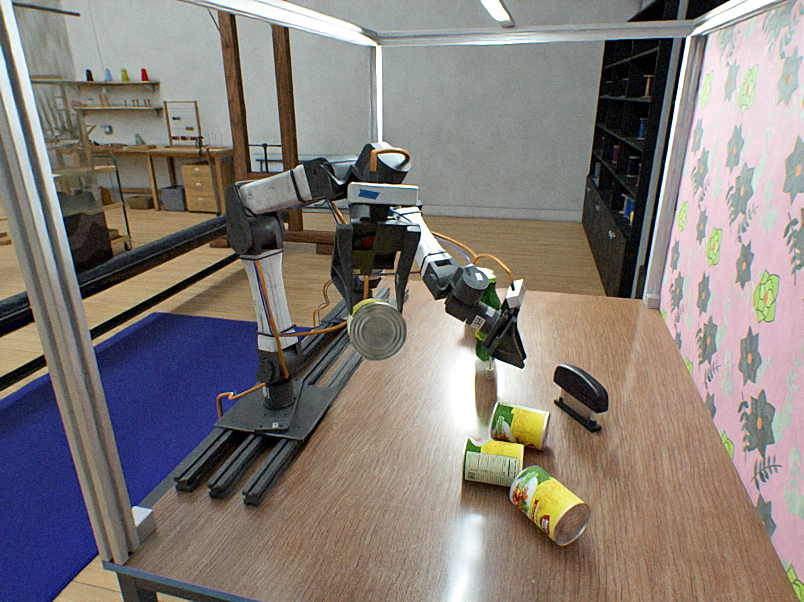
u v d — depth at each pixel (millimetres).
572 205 6765
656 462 1017
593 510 901
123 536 799
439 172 7018
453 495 938
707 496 930
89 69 7691
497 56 6367
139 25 7282
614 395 1242
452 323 1638
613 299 1816
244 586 768
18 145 586
